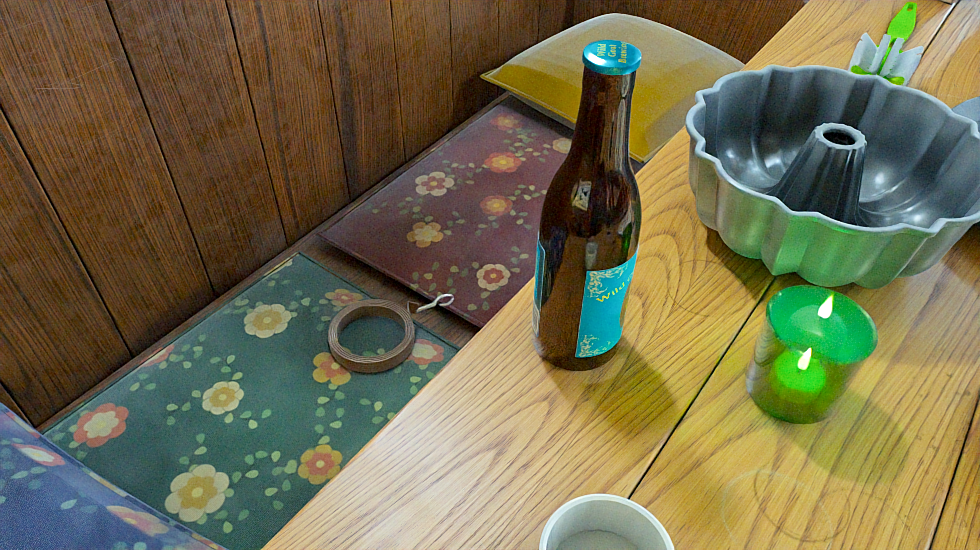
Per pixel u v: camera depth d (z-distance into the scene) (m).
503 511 0.495
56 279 0.842
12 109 0.725
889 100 0.712
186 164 0.921
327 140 1.112
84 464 0.806
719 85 0.706
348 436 0.831
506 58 1.424
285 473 0.798
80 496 0.681
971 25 1.009
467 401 0.560
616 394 0.565
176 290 0.995
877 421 0.546
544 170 1.189
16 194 0.764
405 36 1.156
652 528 0.446
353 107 1.128
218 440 0.828
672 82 1.195
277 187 1.068
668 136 1.166
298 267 1.053
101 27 0.762
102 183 0.838
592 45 0.431
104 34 0.768
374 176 1.244
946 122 0.673
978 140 0.642
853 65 0.869
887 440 0.535
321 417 0.849
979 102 0.829
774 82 0.741
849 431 0.540
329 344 0.910
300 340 0.931
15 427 0.772
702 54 1.265
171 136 0.886
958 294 0.640
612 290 0.519
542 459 0.524
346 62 1.074
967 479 0.512
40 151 0.765
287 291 0.998
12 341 0.831
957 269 0.663
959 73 0.915
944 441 0.534
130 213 0.885
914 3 1.019
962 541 0.480
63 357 0.894
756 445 0.532
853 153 0.629
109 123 0.814
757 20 1.340
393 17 1.116
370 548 0.477
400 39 1.149
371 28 1.087
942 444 0.532
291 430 0.836
